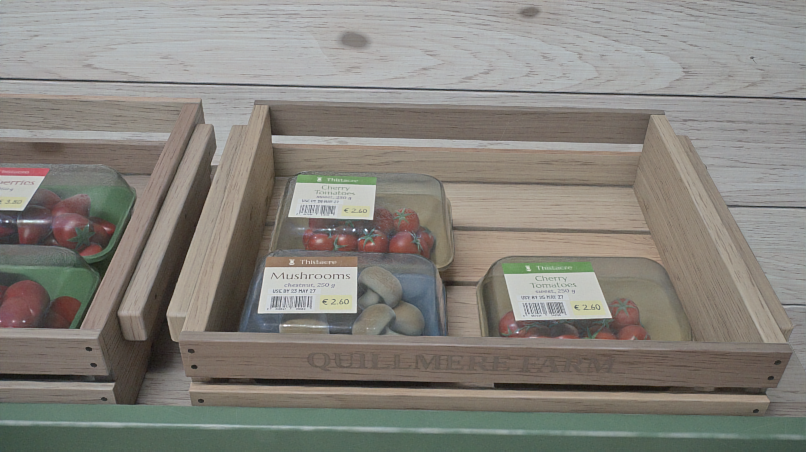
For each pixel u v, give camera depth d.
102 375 0.497
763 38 0.780
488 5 0.766
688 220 0.609
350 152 0.730
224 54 0.783
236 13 0.768
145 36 0.776
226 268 0.535
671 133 0.679
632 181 0.750
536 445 0.495
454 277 0.644
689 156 0.663
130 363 0.527
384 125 0.713
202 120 0.711
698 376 0.486
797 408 0.555
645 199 0.714
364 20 0.771
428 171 0.743
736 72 0.794
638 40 0.780
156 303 0.528
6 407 0.492
